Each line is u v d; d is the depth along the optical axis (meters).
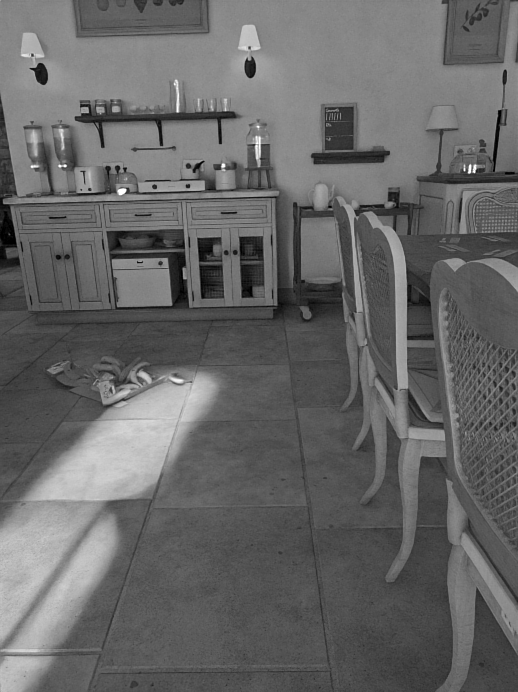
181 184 3.641
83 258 3.693
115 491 1.835
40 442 2.191
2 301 4.643
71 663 1.195
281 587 1.395
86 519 1.691
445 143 3.875
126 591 1.399
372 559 1.484
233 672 1.164
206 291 3.769
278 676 1.151
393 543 1.545
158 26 3.641
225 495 1.794
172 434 2.219
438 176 3.637
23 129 3.876
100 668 1.186
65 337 3.572
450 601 0.967
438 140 3.869
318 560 1.491
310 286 3.797
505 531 0.707
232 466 1.967
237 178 3.971
